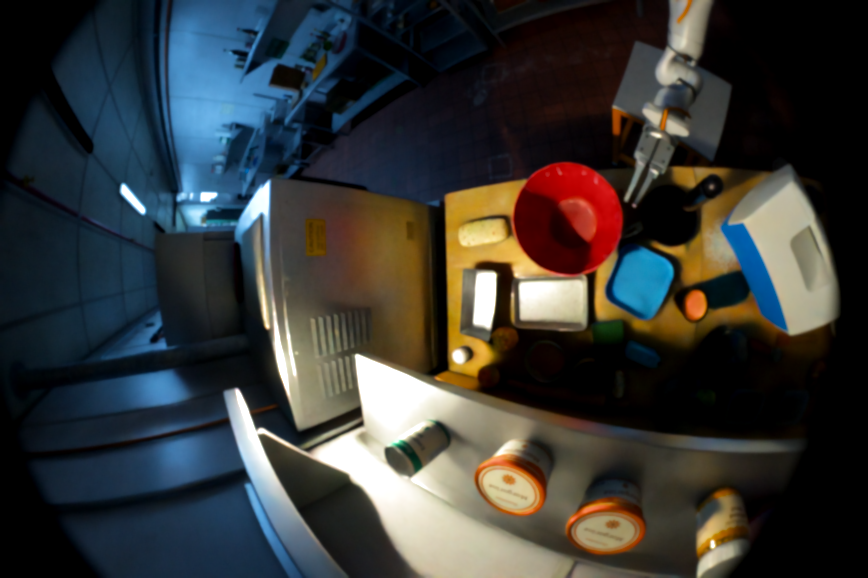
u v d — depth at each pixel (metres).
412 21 1.118
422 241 0.927
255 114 2.662
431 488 0.425
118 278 1.437
